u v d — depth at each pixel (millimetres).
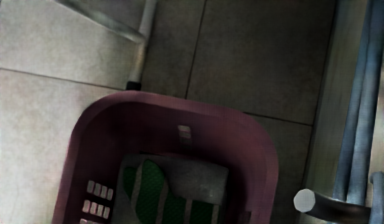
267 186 1282
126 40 1559
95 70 1556
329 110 1221
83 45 1560
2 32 1566
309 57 1549
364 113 389
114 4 1564
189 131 1396
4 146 1550
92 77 1555
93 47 1559
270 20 1555
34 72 1559
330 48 1473
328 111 1237
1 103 1556
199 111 1293
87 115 1297
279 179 1534
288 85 1546
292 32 1553
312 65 1548
